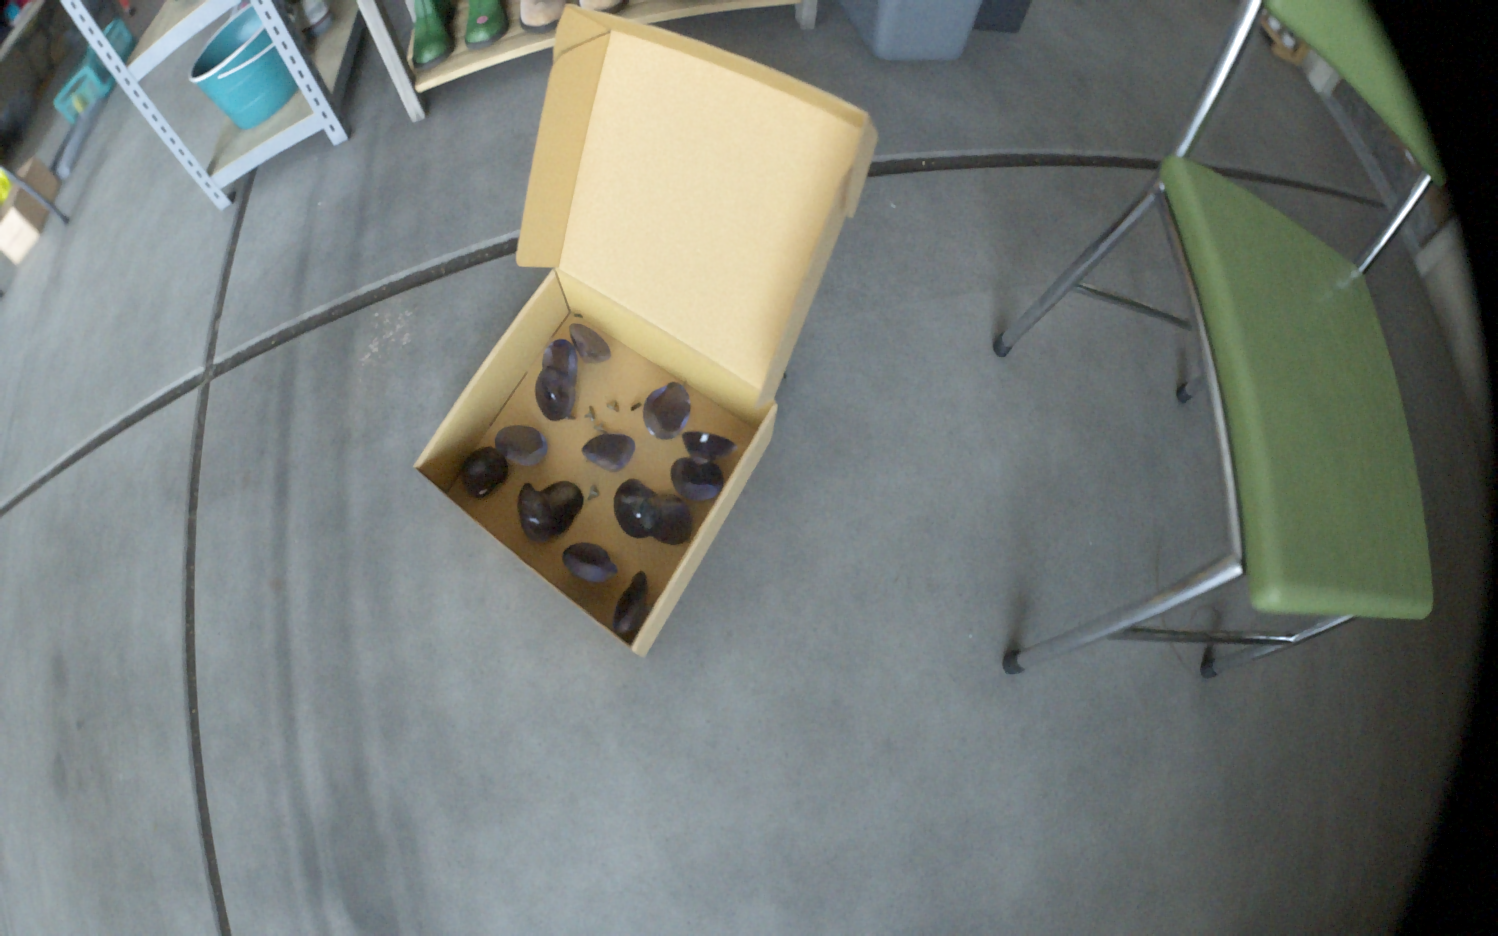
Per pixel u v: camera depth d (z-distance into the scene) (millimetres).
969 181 908
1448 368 764
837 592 730
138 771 684
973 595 718
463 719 708
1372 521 260
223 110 888
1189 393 747
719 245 645
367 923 630
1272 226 343
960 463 768
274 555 782
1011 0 957
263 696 722
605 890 643
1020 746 660
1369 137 974
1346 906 463
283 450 831
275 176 1034
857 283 852
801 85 453
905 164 929
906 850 637
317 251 946
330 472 814
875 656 706
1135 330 816
